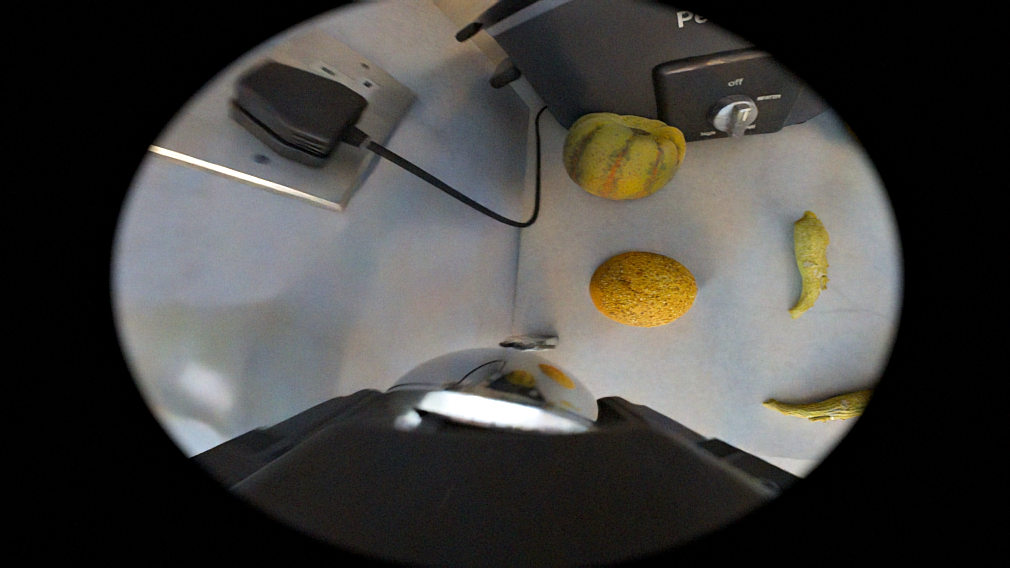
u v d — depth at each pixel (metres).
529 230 0.226
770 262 0.099
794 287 0.087
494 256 0.194
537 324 0.193
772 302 0.094
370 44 0.076
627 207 0.170
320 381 0.075
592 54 0.075
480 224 0.180
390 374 0.106
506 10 0.054
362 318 0.098
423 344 0.127
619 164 0.108
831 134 0.066
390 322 0.111
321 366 0.078
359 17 0.060
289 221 0.071
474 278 0.171
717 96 0.074
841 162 0.065
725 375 0.100
